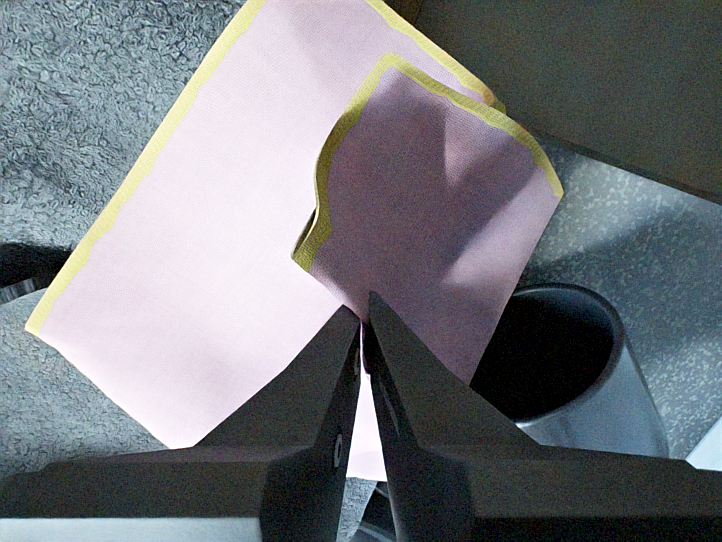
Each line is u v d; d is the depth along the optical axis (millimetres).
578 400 151
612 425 158
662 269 209
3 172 142
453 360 151
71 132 146
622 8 414
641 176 189
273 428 75
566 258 201
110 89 144
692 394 246
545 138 188
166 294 168
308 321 179
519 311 204
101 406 190
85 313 160
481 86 157
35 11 134
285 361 184
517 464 51
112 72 143
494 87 600
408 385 86
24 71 140
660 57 361
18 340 173
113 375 169
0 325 169
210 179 156
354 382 108
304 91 150
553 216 191
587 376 217
